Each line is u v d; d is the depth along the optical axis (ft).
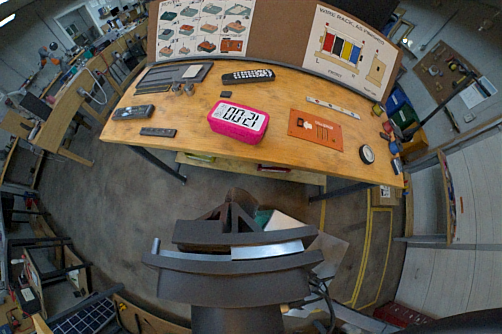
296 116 1.203
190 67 1.263
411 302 1.814
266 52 1.313
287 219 1.498
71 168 2.844
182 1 0.684
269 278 0.187
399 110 4.483
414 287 2.136
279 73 1.398
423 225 3.082
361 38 0.930
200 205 3.536
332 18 0.845
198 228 0.242
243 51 1.309
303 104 1.277
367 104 1.497
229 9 0.877
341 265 3.380
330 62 1.292
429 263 2.035
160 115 1.080
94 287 1.642
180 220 0.249
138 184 3.414
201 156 3.165
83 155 3.193
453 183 1.910
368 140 1.276
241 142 1.079
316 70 1.406
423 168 3.359
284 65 1.389
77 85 1.447
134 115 0.979
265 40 1.198
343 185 4.165
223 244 0.223
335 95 1.413
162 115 1.082
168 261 0.176
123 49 2.683
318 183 3.307
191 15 0.872
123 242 2.756
